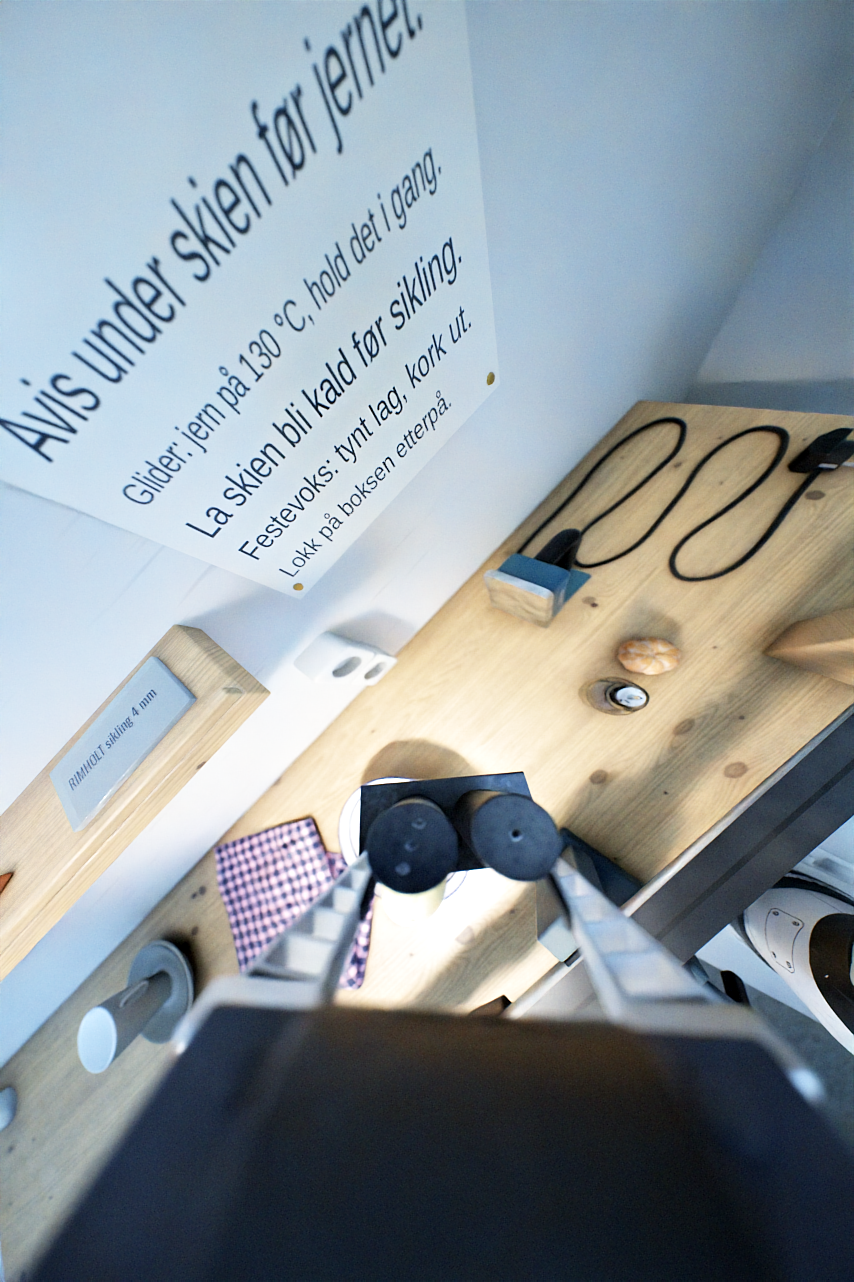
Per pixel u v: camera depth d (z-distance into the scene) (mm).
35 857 173
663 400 531
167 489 142
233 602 211
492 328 202
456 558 398
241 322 122
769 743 298
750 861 206
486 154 141
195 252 104
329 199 116
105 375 108
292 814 458
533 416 304
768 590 332
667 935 211
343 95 103
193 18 80
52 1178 429
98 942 446
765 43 200
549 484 441
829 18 222
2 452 105
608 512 413
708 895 208
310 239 120
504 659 412
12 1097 486
